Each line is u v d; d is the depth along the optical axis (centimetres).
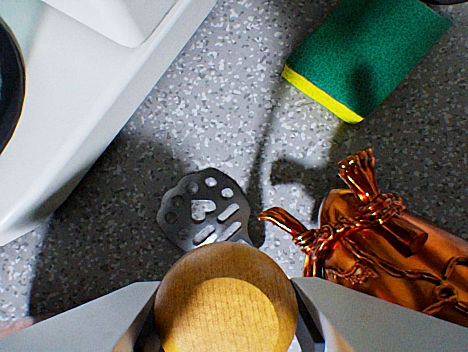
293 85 22.6
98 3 14.1
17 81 18.7
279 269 7.6
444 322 6.1
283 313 6.9
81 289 21.8
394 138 21.9
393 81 19.9
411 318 6.4
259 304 6.8
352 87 20.0
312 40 20.5
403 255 14.4
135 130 22.9
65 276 21.9
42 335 6.0
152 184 22.4
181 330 6.7
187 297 6.8
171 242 21.8
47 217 21.3
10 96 18.6
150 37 19.0
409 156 21.7
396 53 20.1
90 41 19.0
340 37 20.4
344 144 22.0
